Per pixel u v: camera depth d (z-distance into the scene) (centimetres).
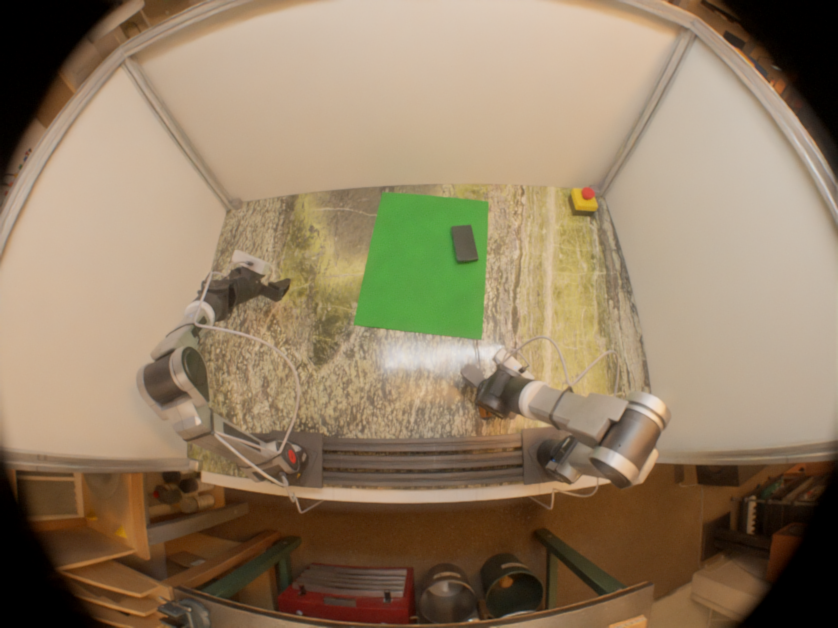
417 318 82.6
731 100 34.8
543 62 55.2
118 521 66.1
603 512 135.7
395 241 89.8
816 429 23.8
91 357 44.5
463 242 86.3
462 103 68.1
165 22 34.1
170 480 110.3
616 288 84.2
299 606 90.5
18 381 26.1
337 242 90.8
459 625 58.0
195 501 111.9
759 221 36.6
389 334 81.9
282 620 56.3
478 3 43.4
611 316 81.7
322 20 45.7
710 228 50.4
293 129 72.8
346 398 77.1
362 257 89.0
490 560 128.0
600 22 42.7
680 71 45.6
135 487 71.6
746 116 32.7
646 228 74.2
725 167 42.3
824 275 23.6
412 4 44.0
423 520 139.7
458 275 86.0
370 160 86.1
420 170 90.8
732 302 46.1
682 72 45.1
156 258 65.2
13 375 25.1
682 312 62.3
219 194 88.5
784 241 31.4
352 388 77.9
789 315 31.7
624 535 130.3
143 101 49.8
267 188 93.2
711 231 50.2
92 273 44.9
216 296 55.0
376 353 80.4
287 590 98.7
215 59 48.7
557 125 72.3
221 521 115.6
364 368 79.3
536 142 78.8
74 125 32.4
